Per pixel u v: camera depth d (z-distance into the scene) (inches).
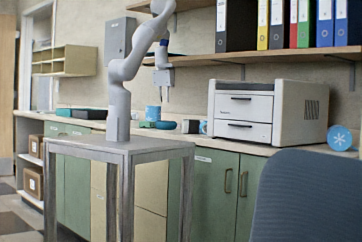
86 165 104.53
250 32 80.48
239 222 64.84
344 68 69.11
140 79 116.91
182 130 79.43
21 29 195.37
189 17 100.31
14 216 133.31
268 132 61.12
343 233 24.88
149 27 67.43
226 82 71.48
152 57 94.59
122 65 62.57
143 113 114.86
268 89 60.94
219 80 70.33
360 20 59.82
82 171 106.39
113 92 63.53
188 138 73.37
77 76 147.76
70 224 113.40
